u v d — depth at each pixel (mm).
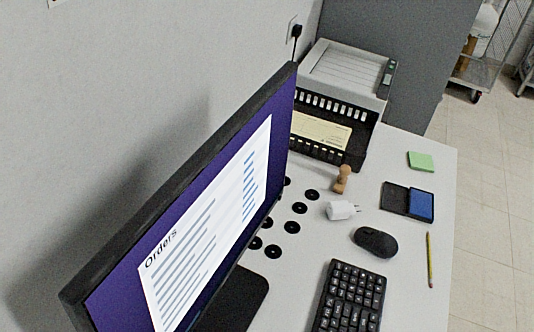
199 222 548
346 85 1469
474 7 1530
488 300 1795
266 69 1289
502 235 2110
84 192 592
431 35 1660
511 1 3265
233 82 1045
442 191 1179
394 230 1043
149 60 639
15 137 430
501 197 2338
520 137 2864
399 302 888
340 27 1782
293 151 1218
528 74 3185
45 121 467
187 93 814
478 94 3021
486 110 3075
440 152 1319
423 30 1659
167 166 842
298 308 848
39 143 470
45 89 450
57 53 448
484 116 3002
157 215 440
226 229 656
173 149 842
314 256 952
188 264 559
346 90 1454
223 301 824
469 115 2977
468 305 1763
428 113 1880
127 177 700
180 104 801
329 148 1159
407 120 1942
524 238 2115
